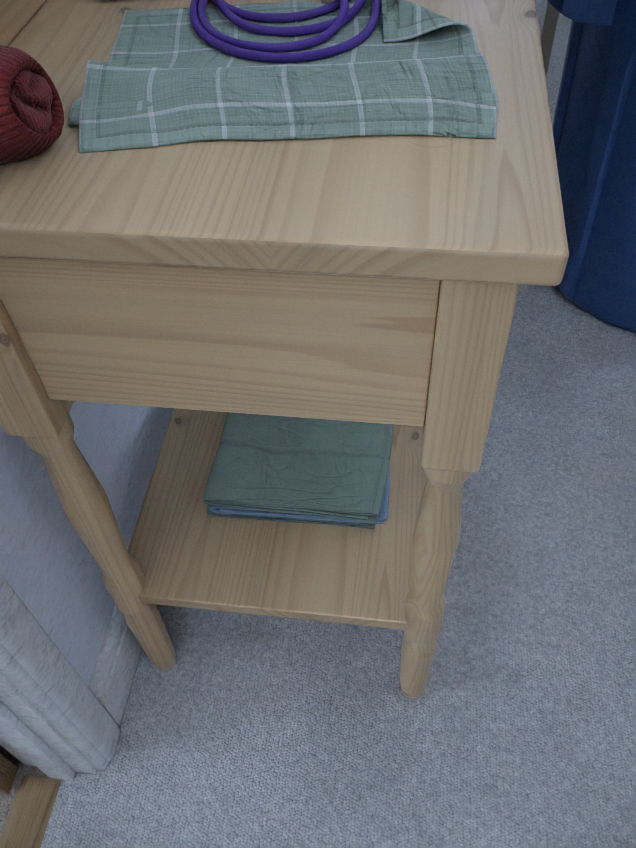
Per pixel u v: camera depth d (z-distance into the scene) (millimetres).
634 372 1429
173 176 476
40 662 780
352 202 451
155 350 564
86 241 449
